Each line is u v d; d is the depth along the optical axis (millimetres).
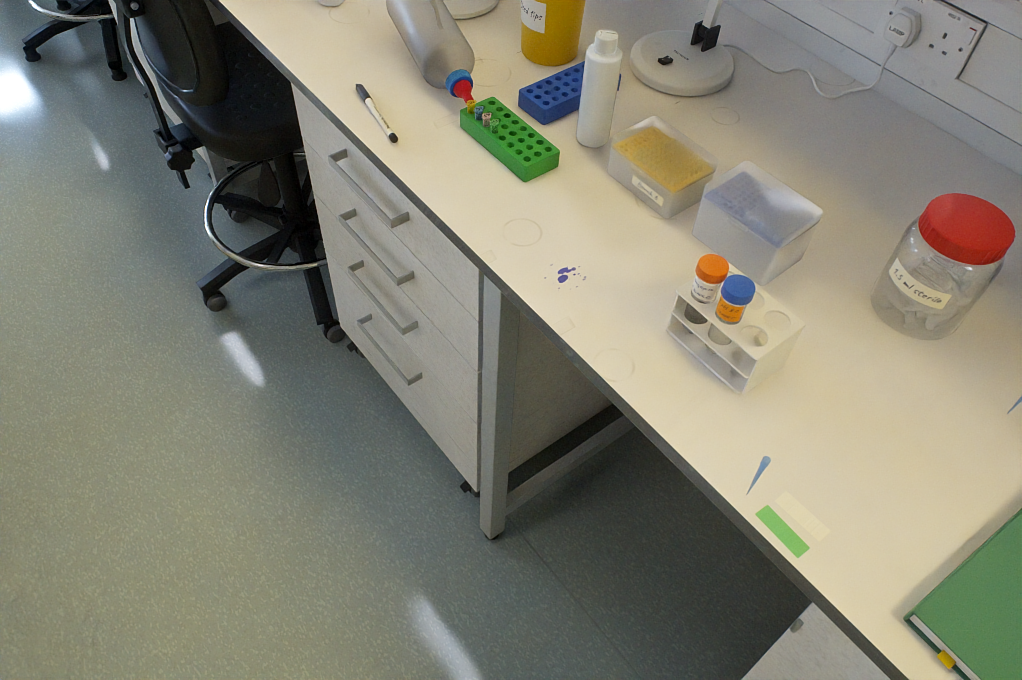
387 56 1304
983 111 1176
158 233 2291
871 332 975
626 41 1361
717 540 1769
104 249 2243
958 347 966
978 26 1118
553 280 1008
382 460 1860
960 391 924
